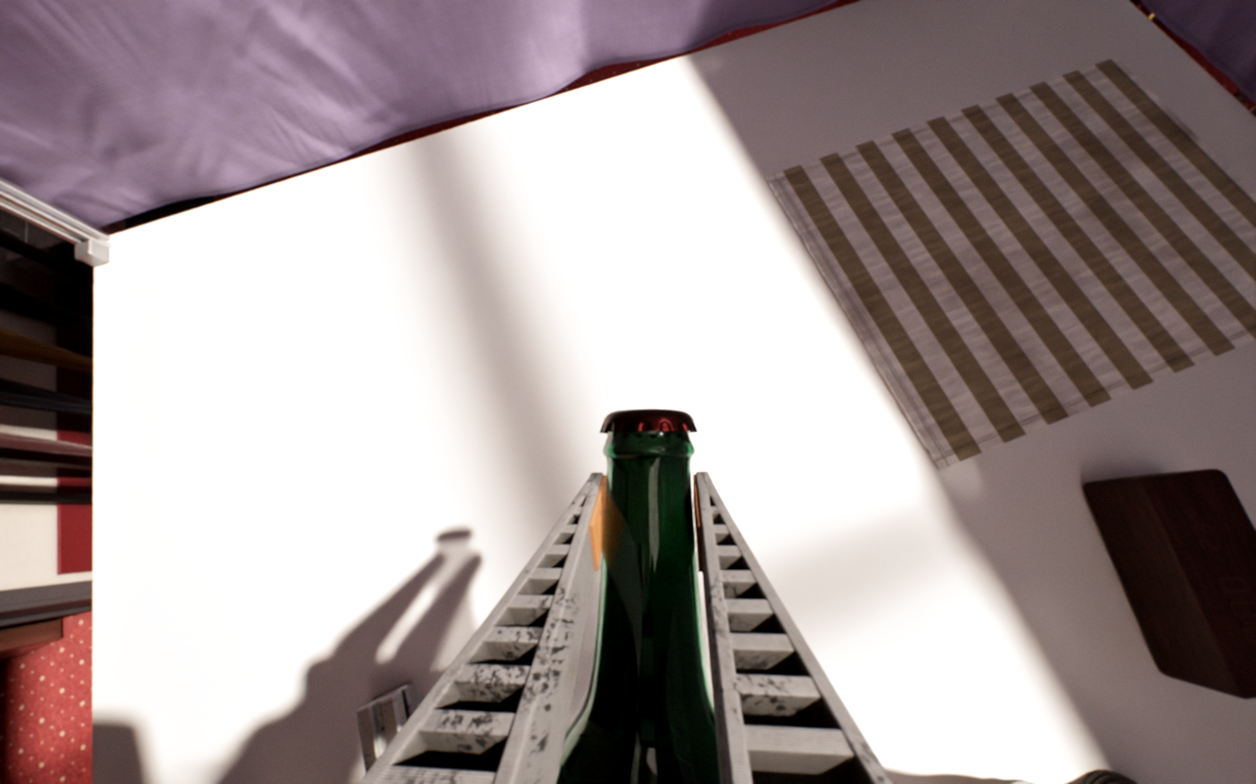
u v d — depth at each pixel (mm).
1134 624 344
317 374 432
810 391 410
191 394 430
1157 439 386
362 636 360
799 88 522
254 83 417
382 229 481
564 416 410
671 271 453
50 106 388
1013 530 368
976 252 444
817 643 348
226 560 382
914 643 346
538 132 515
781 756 63
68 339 1307
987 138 486
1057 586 354
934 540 368
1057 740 324
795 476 387
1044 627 346
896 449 391
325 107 460
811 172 480
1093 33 533
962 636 346
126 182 466
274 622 366
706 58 541
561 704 85
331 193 498
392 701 319
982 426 391
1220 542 318
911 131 493
